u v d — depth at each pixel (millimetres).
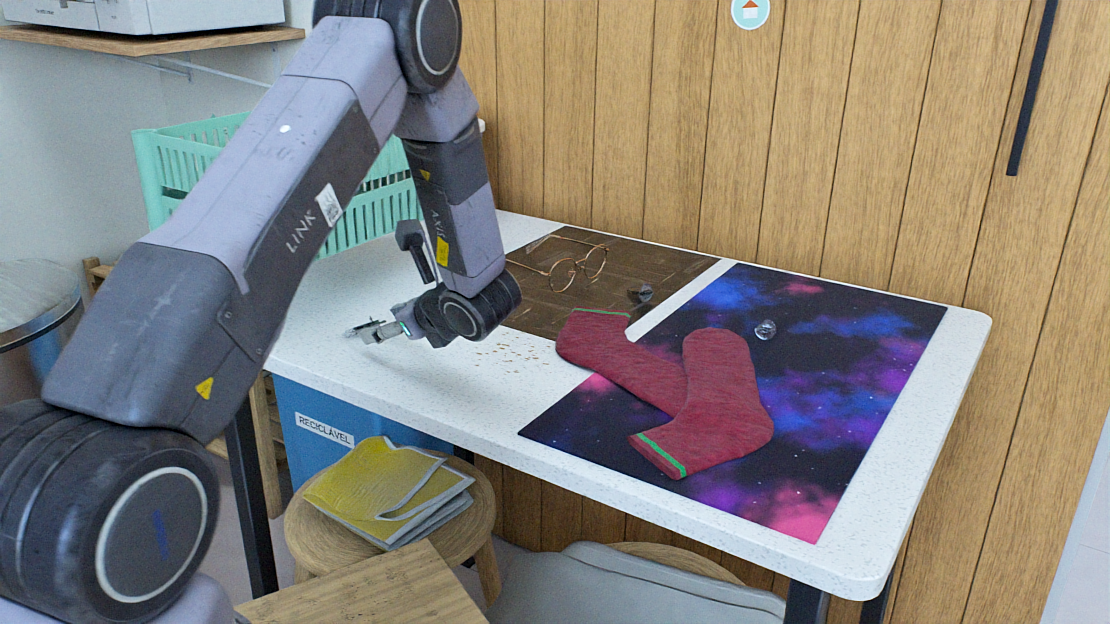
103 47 1484
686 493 722
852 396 878
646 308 1088
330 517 1184
